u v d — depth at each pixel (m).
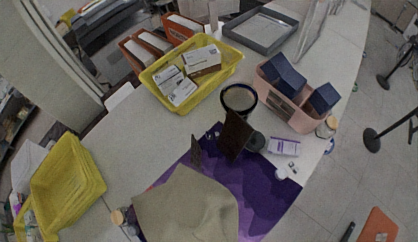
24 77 0.384
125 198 0.414
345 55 0.646
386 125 1.421
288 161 0.442
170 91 0.555
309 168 0.425
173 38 0.847
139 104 0.575
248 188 0.416
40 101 0.509
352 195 1.137
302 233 1.058
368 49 2.122
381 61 1.973
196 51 0.558
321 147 0.451
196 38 0.615
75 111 0.724
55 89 0.560
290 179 0.416
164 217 0.384
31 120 1.888
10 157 1.507
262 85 0.479
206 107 0.548
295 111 0.428
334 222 1.050
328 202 1.154
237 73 0.611
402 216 0.843
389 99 1.594
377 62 1.958
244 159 0.456
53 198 0.361
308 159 0.438
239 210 0.389
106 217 0.381
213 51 0.551
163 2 2.203
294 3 0.916
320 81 0.572
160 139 0.503
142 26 1.199
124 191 0.425
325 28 0.760
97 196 0.398
